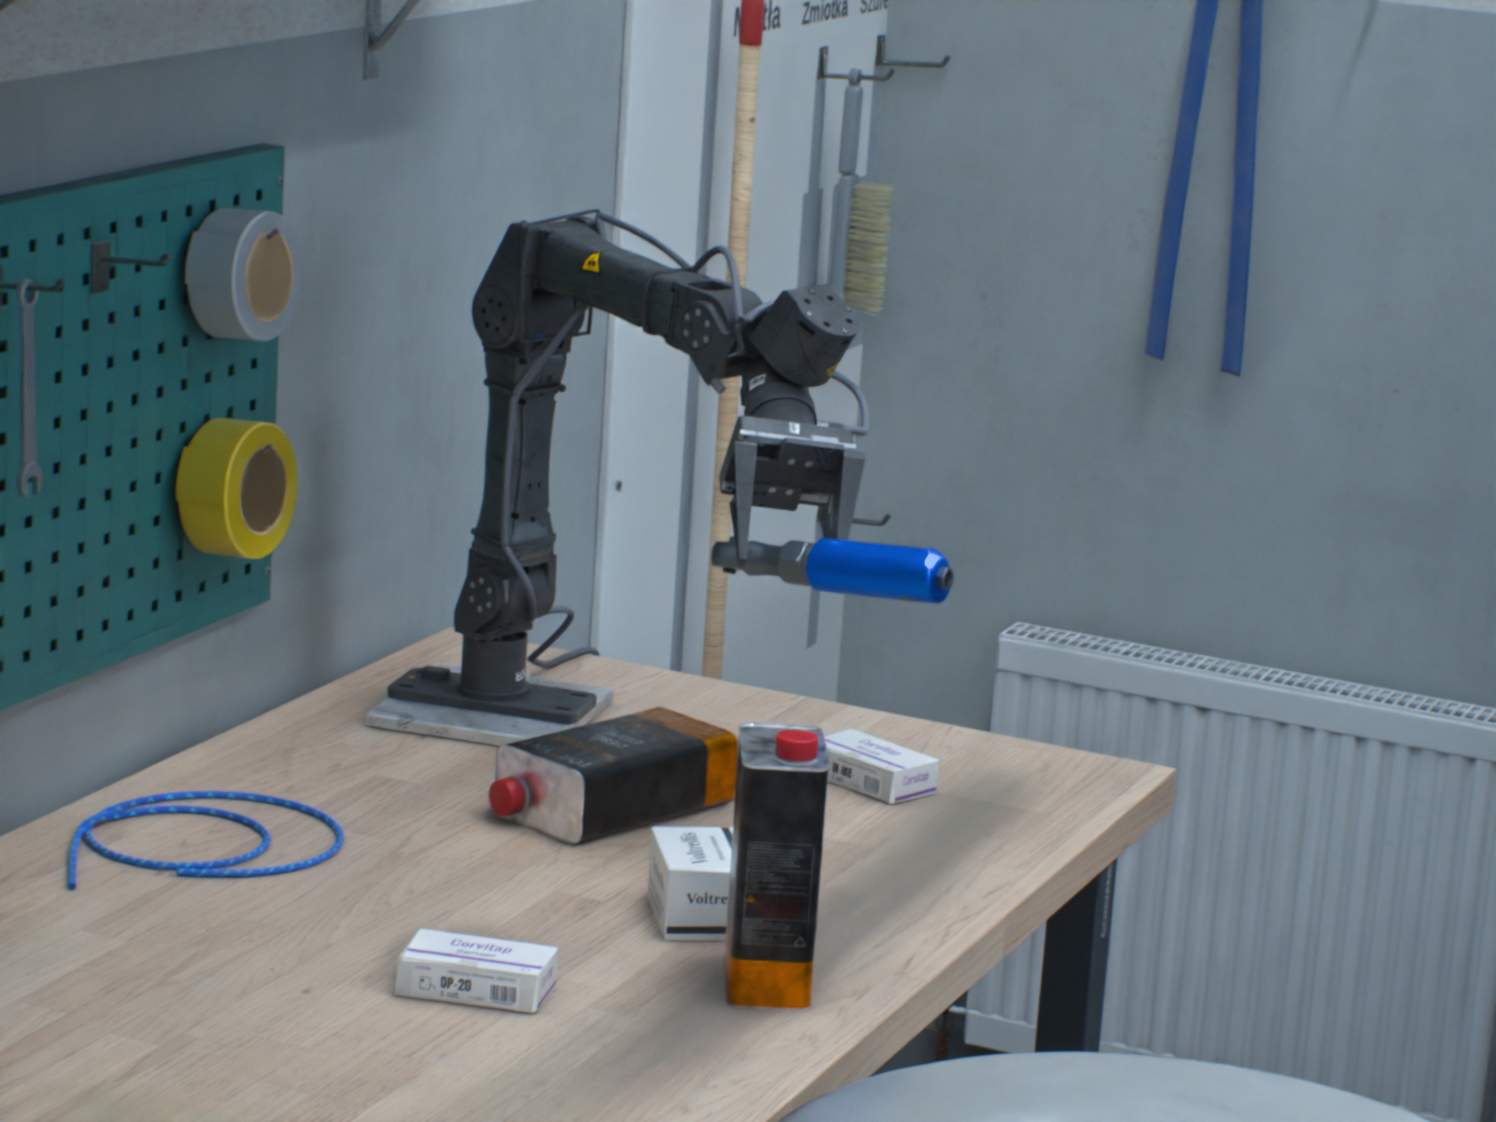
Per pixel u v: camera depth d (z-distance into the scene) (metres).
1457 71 4.253
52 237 2.919
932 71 4.521
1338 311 4.372
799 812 2.702
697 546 4.254
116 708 3.168
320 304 3.380
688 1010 2.728
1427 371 4.342
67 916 2.831
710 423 4.231
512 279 3.241
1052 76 4.458
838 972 2.826
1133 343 4.487
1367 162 4.319
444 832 3.079
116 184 2.991
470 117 3.591
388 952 2.803
